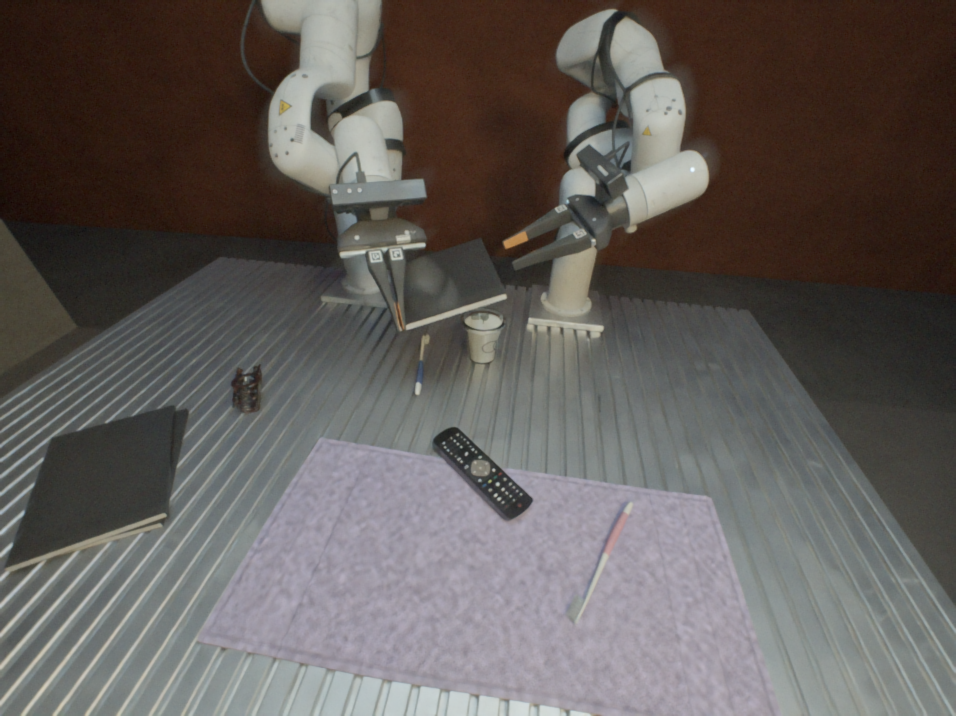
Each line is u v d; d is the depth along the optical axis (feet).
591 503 1.887
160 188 10.100
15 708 1.242
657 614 1.521
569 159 2.761
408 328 1.966
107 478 1.847
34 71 8.679
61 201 10.642
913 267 9.171
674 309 3.350
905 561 1.733
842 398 6.393
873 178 8.154
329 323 3.022
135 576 1.589
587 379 2.609
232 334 2.873
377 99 2.498
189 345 2.757
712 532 1.789
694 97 7.679
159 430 2.082
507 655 1.404
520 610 1.519
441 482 1.952
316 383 2.496
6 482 1.875
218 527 1.754
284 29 2.043
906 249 8.943
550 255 2.076
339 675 1.351
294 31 2.055
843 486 2.014
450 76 7.930
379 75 8.053
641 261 9.873
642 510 1.866
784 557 1.719
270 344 2.795
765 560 1.707
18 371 6.177
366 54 2.462
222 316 3.052
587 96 2.781
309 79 1.840
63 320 6.914
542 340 2.936
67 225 11.063
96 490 1.796
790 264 9.480
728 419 2.364
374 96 2.491
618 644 1.439
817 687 1.359
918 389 6.630
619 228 9.431
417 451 2.109
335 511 1.813
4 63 8.636
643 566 1.663
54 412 2.233
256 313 3.099
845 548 1.757
